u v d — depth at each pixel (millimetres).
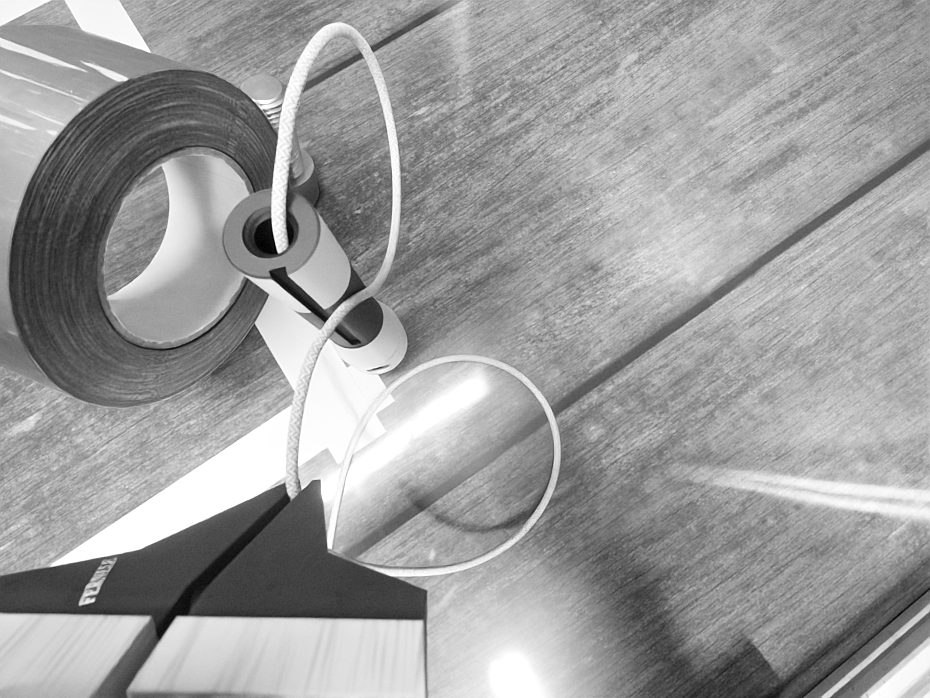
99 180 138
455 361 242
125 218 263
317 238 112
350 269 142
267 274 110
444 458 232
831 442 230
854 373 237
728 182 262
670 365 240
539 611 216
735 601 216
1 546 226
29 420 239
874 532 221
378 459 232
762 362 239
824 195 259
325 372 242
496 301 249
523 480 229
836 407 234
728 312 245
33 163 121
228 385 241
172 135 156
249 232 114
